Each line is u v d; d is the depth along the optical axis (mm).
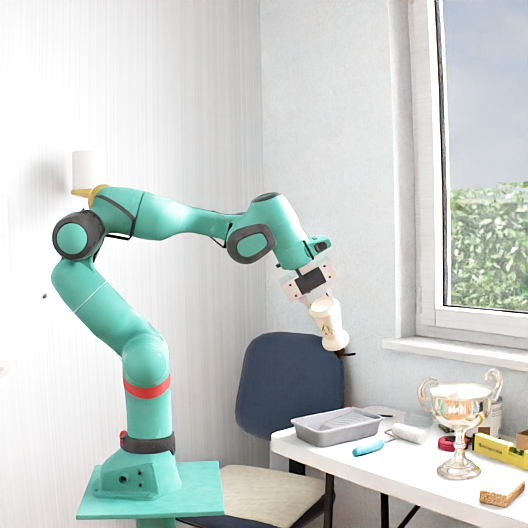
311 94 2327
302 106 2368
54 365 2075
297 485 2168
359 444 1755
